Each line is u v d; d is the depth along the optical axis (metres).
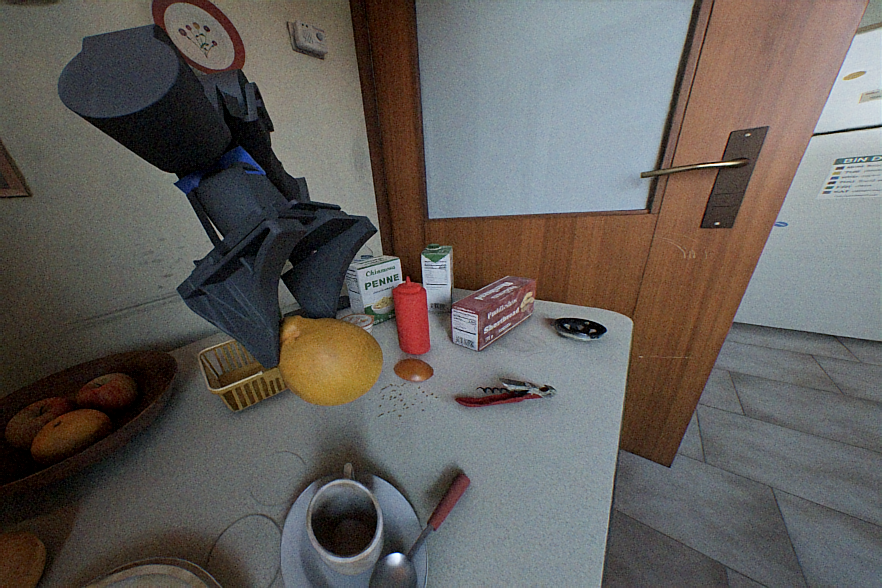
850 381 1.007
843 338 1.227
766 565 0.589
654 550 0.633
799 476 0.739
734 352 1.225
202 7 0.576
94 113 0.116
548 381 0.388
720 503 0.703
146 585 0.213
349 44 0.868
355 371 0.156
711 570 0.591
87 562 0.243
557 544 0.216
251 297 0.160
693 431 0.896
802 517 0.657
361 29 0.873
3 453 0.360
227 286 0.169
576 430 0.310
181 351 0.615
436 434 0.327
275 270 0.142
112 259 0.554
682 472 0.783
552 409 0.341
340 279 0.214
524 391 0.352
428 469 0.287
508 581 0.200
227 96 0.174
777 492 0.711
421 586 0.195
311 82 0.797
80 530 0.270
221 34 0.614
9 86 0.434
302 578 0.208
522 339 0.497
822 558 0.589
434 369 0.445
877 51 0.933
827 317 1.200
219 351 0.593
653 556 0.623
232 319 0.175
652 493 0.742
